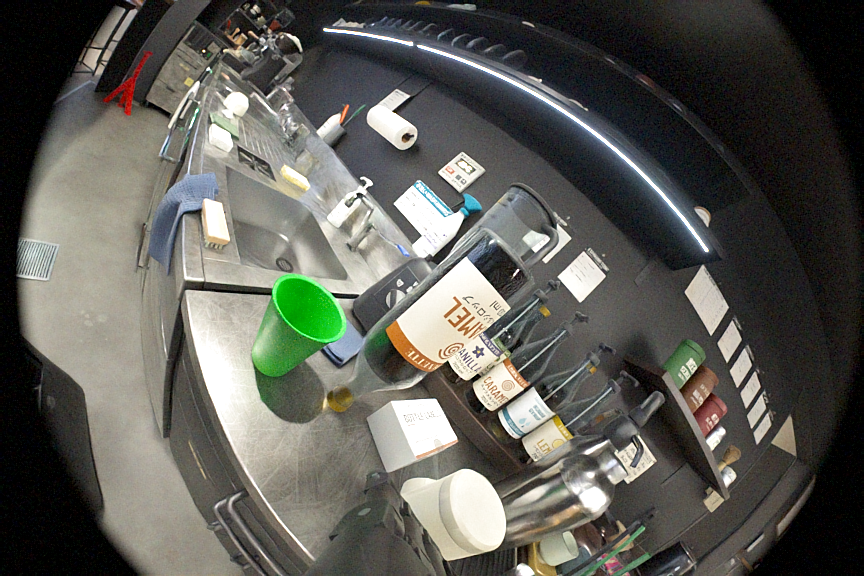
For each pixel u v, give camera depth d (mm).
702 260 361
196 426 163
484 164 703
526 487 194
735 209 413
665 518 331
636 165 385
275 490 105
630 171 430
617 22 432
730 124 346
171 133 336
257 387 166
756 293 360
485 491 122
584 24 554
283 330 154
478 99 732
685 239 387
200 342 138
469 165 698
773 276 324
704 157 354
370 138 857
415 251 669
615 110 538
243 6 689
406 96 825
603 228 579
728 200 348
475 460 350
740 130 318
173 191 180
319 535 97
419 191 749
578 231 601
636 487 419
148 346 256
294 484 122
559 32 679
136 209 510
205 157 275
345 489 154
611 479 145
